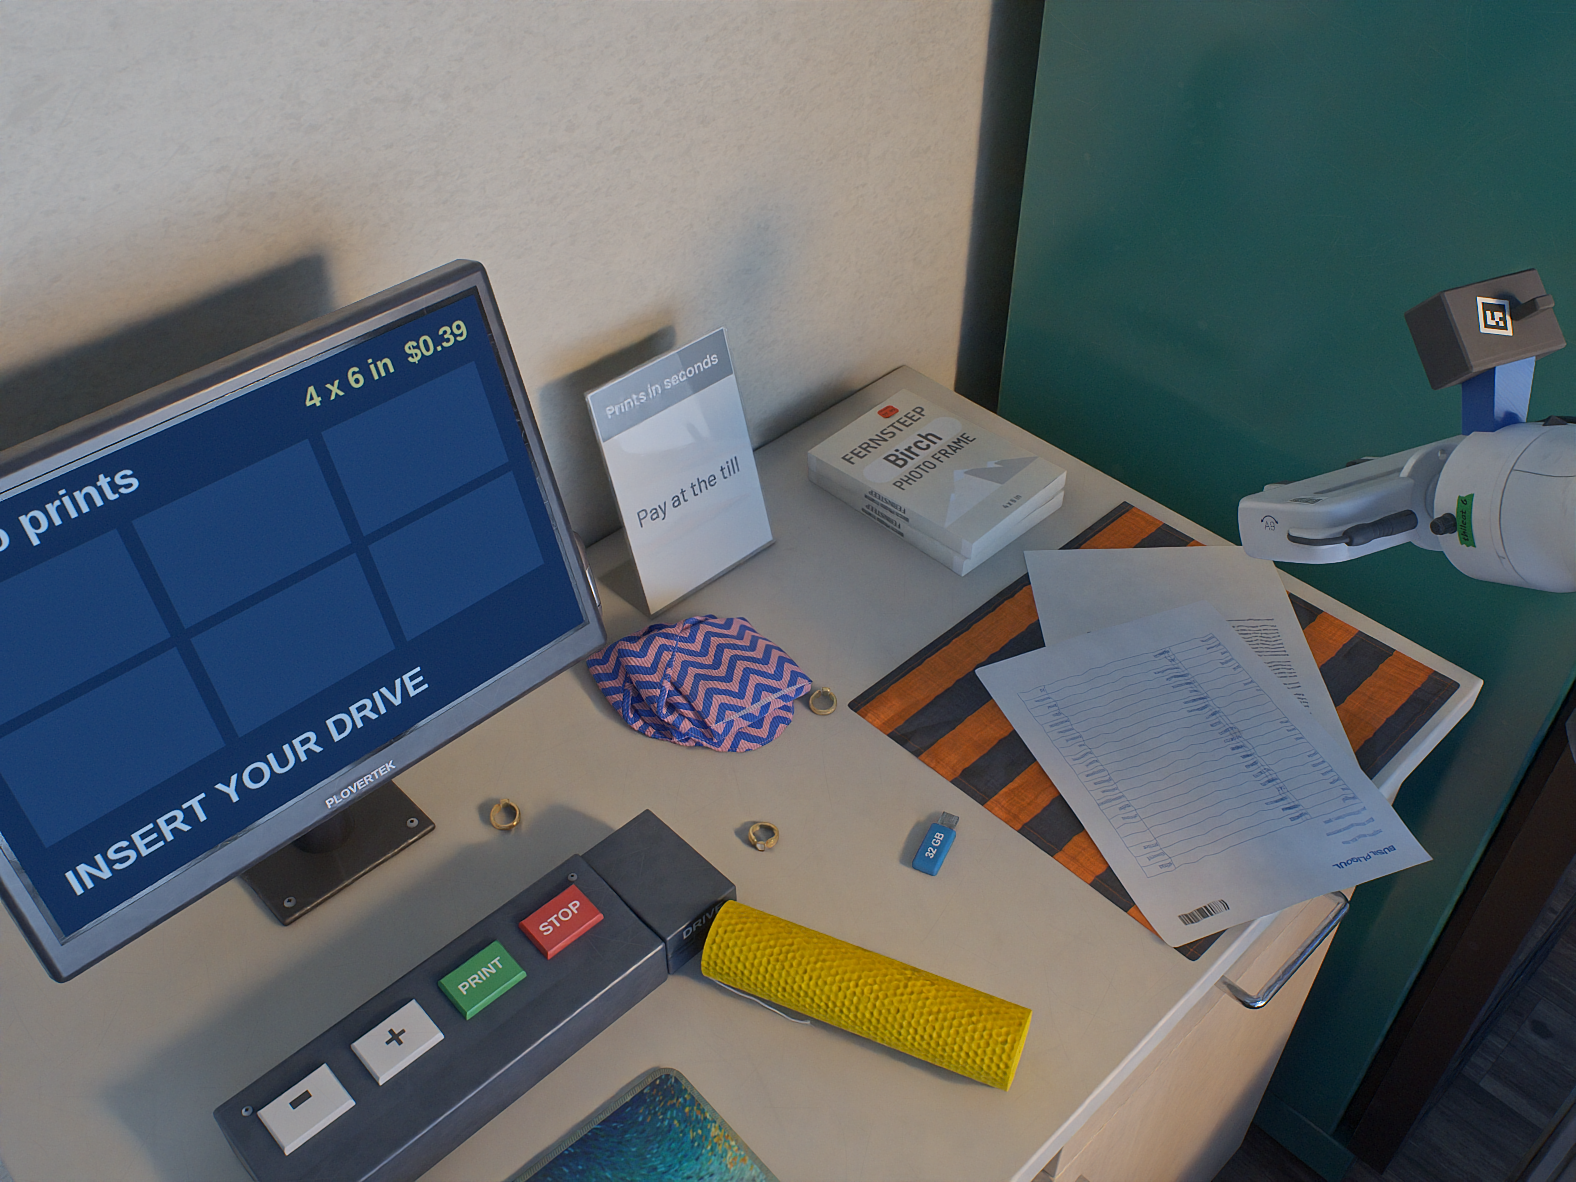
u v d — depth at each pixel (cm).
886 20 118.5
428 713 88.0
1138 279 127.8
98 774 75.5
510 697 91.9
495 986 86.7
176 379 75.4
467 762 106.2
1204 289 123.1
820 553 123.4
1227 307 122.3
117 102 78.6
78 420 72.8
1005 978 92.7
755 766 105.8
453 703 89.1
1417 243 107.2
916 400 133.8
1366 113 105.3
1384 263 109.9
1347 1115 164.6
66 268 81.1
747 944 88.8
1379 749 106.8
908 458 127.3
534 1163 83.7
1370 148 106.3
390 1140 80.5
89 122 78.1
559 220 104.5
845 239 128.8
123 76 78.1
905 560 122.7
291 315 92.8
